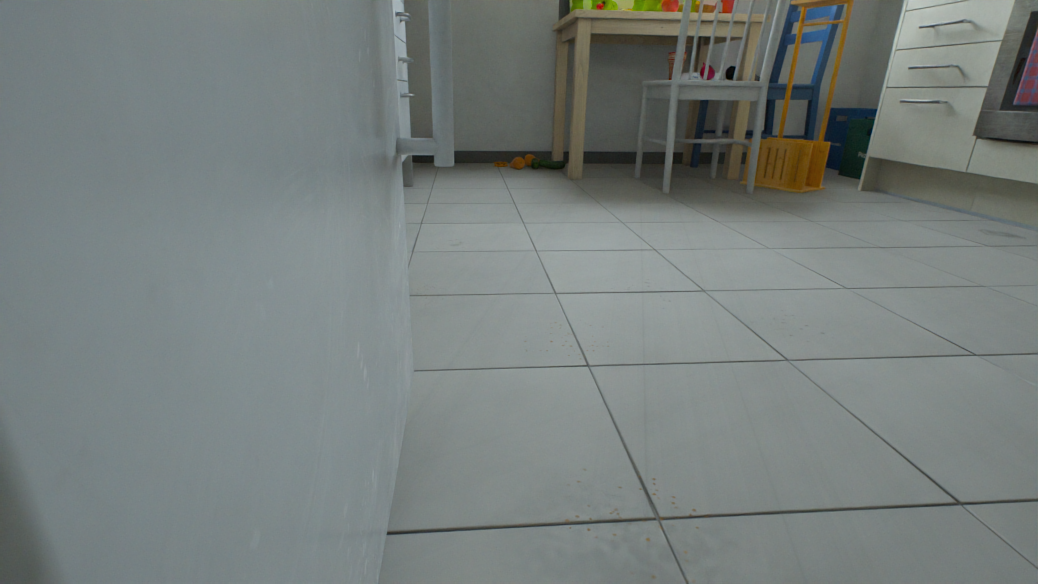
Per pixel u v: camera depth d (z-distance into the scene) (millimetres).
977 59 1929
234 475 167
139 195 121
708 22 2502
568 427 710
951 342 979
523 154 3238
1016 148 1798
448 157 594
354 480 342
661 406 762
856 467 644
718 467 640
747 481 618
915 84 2190
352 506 335
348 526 323
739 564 509
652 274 1312
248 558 177
